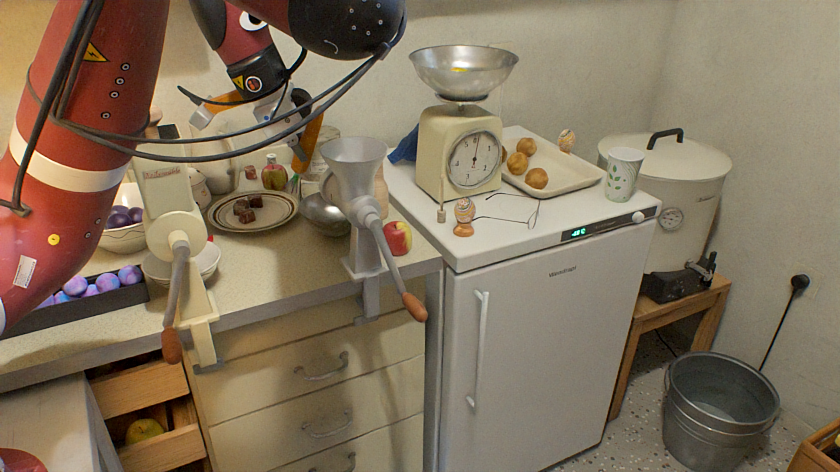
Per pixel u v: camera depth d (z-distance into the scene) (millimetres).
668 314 1727
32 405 834
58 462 751
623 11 1765
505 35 1616
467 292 1160
